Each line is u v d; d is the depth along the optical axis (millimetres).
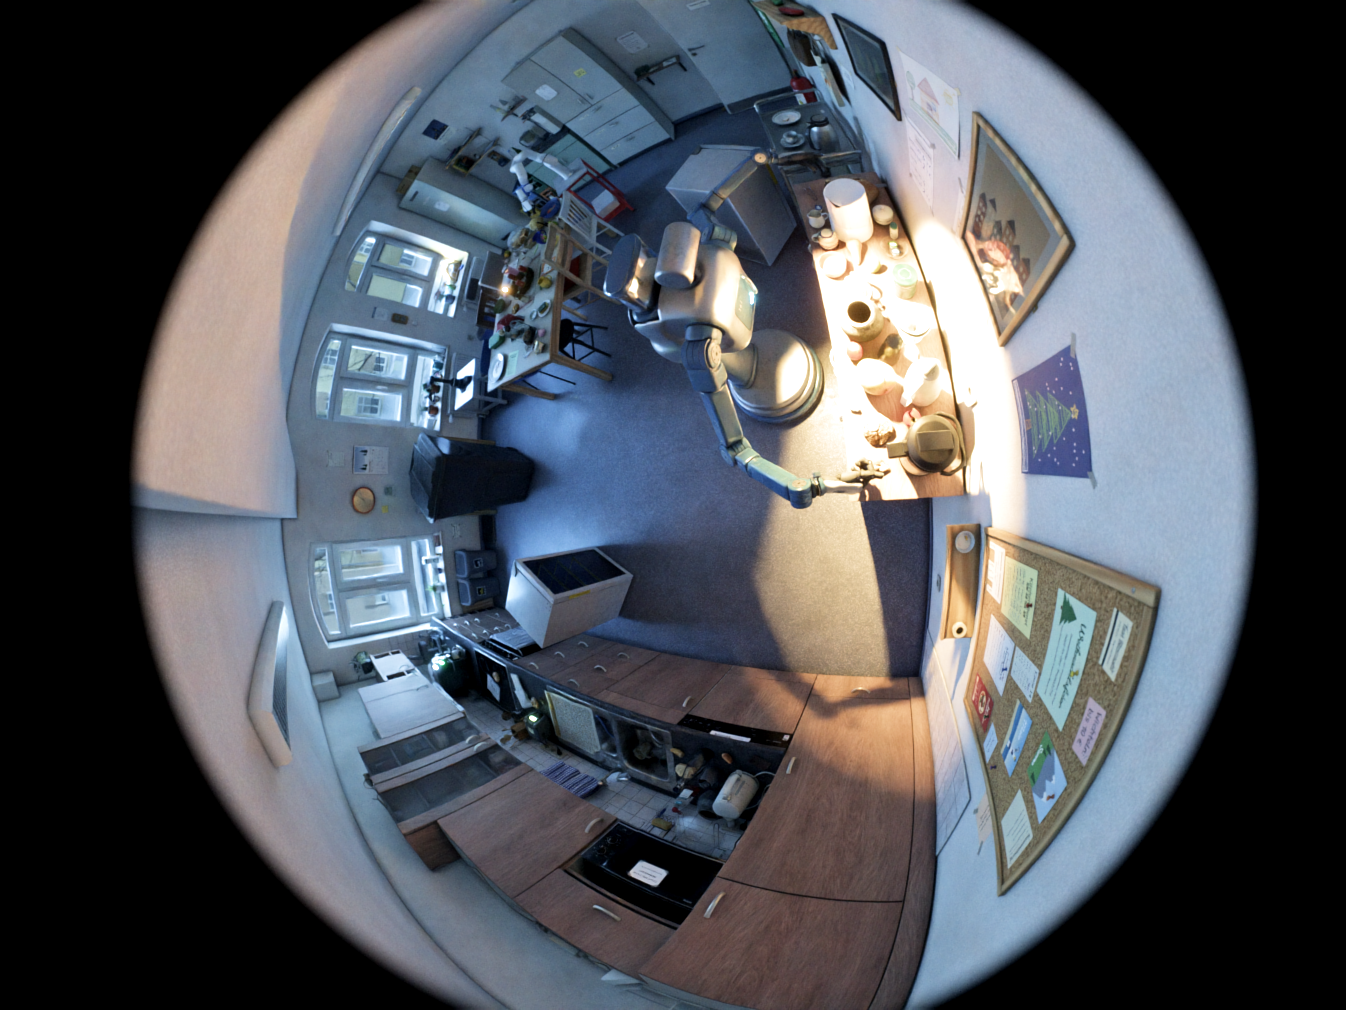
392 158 1691
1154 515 138
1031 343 418
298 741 502
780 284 2199
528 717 2014
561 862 795
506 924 483
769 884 587
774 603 2281
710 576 2504
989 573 768
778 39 686
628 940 444
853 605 2030
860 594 2010
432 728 1539
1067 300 253
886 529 1937
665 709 1769
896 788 897
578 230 2321
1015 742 384
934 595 1641
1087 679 223
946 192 520
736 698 1853
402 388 3137
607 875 776
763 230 1892
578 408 3116
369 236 2221
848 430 1244
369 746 1109
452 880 627
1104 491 254
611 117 2132
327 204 606
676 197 1742
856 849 657
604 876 787
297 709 722
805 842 749
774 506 2278
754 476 1367
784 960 269
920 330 1014
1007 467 651
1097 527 273
